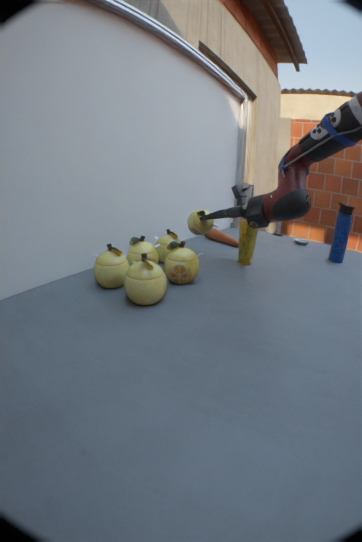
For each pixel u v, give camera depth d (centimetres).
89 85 47.6
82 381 27.8
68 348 33.9
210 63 81.5
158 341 38.2
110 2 33.2
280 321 45.3
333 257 88.7
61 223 56.4
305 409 24.3
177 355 35.1
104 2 32.6
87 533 9.3
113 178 66.9
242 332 41.6
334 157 200.1
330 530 8.6
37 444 17.1
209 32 87.1
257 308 50.4
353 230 211.7
